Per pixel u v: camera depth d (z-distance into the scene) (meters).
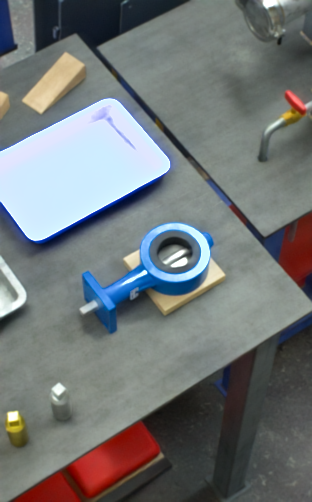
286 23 1.768
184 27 1.918
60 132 1.681
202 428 2.291
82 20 2.166
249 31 1.913
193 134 1.785
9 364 1.487
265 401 2.325
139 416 1.445
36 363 1.488
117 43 1.897
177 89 1.839
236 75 1.856
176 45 1.894
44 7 2.201
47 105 1.731
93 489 2.079
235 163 1.752
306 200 1.712
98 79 1.772
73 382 1.472
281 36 1.740
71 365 1.486
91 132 1.706
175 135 1.784
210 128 1.792
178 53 1.884
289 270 2.107
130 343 1.505
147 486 2.221
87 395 1.462
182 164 1.676
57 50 1.807
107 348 1.501
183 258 1.535
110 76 1.775
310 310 1.534
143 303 1.540
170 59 1.876
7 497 1.384
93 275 1.566
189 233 1.538
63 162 1.673
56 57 1.798
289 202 1.710
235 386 1.782
